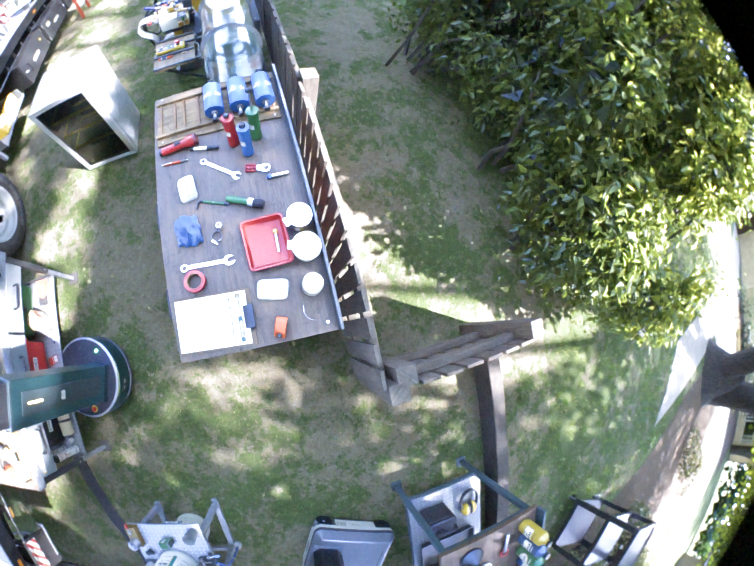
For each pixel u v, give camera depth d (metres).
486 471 1.781
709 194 0.440
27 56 1.522
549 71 0.978
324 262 1.163
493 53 1.227
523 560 0.855
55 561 1.088
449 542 1.501
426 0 1.445
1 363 1.036
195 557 1.299
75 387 1.267
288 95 1.752
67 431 1.434
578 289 1.246
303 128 1.556
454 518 1.338
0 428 0.716
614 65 0.569
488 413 1.748
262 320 1.170
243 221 1.181
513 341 1.320
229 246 1.198
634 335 1.233
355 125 2.082
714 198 0.419
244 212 1.216
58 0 1.636
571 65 1.059
